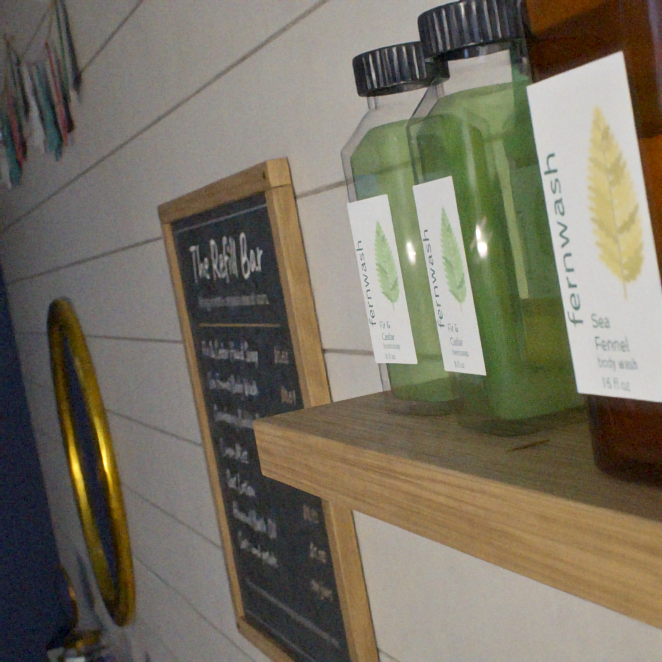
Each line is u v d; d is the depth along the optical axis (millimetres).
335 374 1196
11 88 2900
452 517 428
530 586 896
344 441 524
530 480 386
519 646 932
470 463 429
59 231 2637
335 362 1190
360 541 1222
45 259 2919
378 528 1167
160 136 1660
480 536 410
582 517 345
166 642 2378
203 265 1519
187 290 1620
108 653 2735
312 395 1208
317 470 558
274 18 1164
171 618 2278
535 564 377
